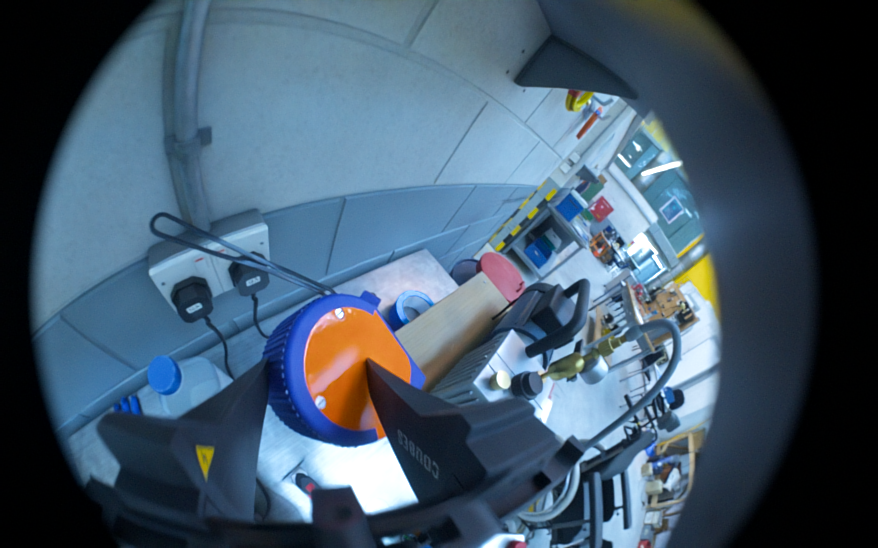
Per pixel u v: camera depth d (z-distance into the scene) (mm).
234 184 175
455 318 502
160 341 205
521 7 143
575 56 211
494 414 56
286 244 316
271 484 253
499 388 239
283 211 264
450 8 129
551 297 373
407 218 536
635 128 1774
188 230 164
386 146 294
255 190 203
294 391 81
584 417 1989
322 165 248
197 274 172
